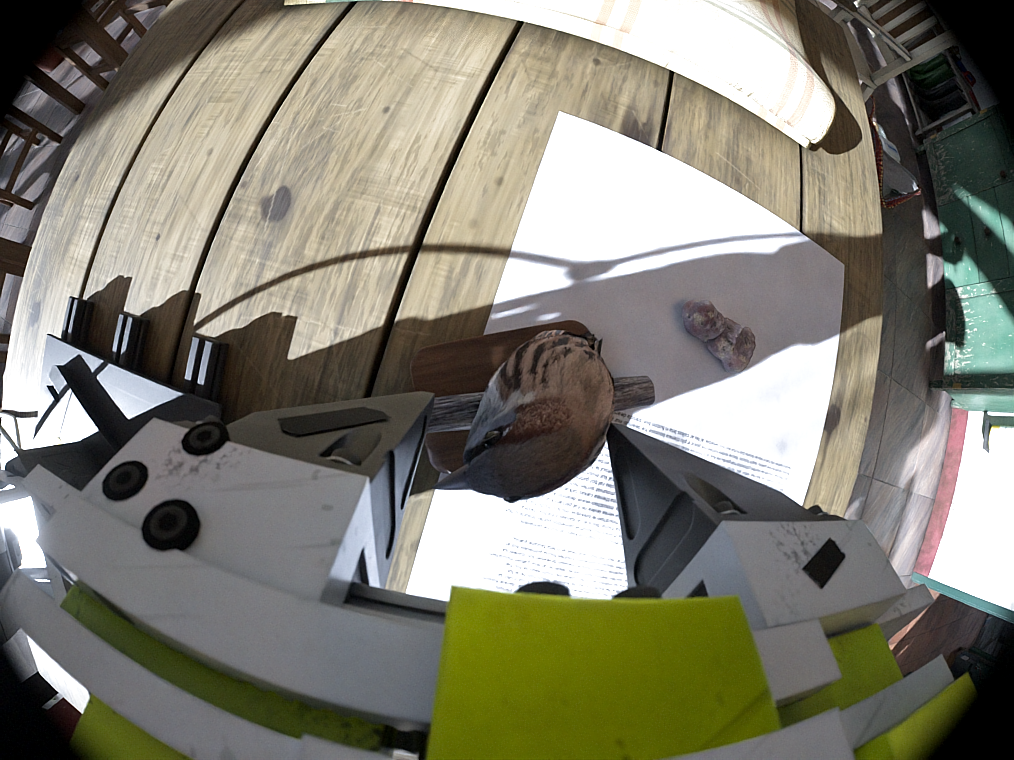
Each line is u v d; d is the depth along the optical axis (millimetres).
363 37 229
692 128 252
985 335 861
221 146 219
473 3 223
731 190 254
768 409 255
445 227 235
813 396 260
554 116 242
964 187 913
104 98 199
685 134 252
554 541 240
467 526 235
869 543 51
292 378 226
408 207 233
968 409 1106
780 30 222
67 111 813
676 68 241
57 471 135
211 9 211
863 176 275
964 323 991
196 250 218
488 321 237
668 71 252
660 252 247
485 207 237
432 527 233
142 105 207
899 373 1171
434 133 235
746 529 53
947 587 949
